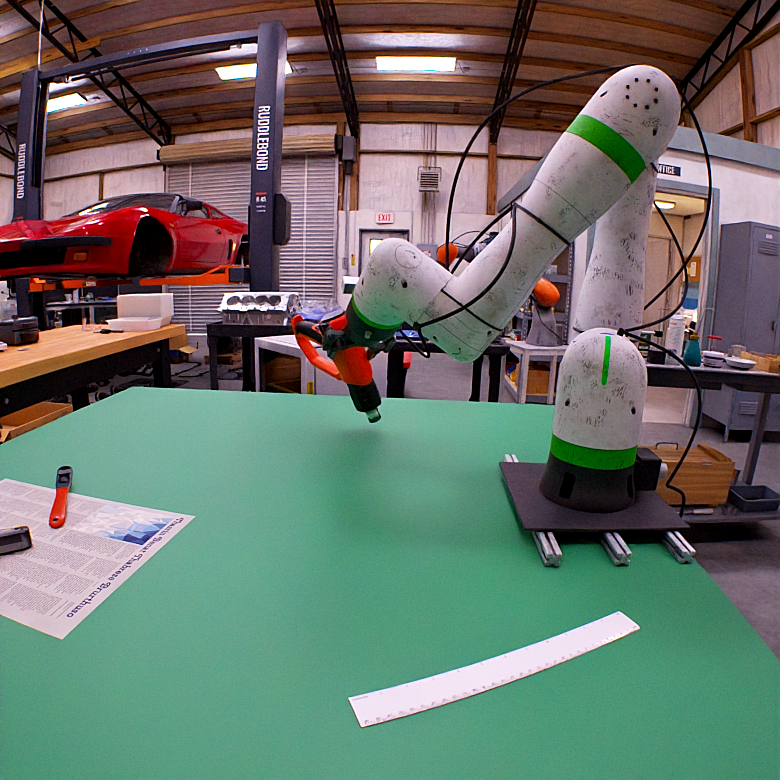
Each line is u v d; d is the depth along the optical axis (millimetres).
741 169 3440
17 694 326
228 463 901
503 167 8476
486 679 401
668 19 4940
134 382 5195
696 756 290
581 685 388
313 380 2099
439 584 555
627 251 766
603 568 577
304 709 366
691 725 322
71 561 543
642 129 556
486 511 741
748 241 3200
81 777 265
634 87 540
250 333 3201
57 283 4390
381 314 789
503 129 8296
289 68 6724
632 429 659
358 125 8363
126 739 310
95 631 429
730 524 2250
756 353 1912
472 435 1107
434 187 8139
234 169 8675
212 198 8837
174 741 317
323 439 1056
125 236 3487
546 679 399
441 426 1169
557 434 713
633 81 540
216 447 982
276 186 4616
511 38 5847
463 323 721
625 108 552
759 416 2304
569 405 683
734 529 2194
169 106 7961
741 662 384
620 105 554
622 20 5081
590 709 359
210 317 9404
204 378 5488
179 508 713
